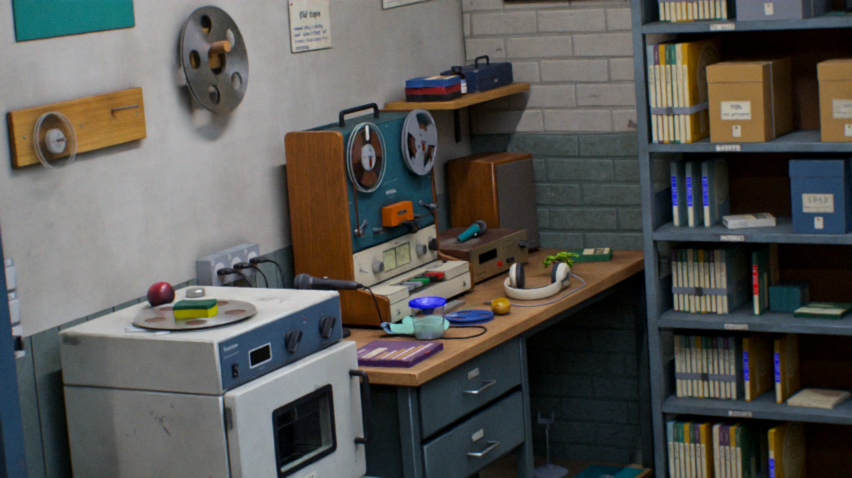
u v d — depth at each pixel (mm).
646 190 5419
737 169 5588
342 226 4934
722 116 5293
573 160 5851
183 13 4678
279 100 5055
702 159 5507
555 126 5857
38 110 4187
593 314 5911
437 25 5802
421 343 4675
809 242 5219
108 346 4136
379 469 4626
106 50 4421
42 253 4238
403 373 4479
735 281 5521
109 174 4439
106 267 4436
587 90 5785
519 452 5075
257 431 4073
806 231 5238
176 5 4653
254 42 4948
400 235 5173
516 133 5929
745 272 5594
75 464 4243
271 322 4175
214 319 4149
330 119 5279
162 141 4614
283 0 5063
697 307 5514
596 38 5739
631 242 5806
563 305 5160
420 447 4576
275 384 4130
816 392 5461
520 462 5079
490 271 5487
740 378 5532
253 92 4949
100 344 4146
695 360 5540
